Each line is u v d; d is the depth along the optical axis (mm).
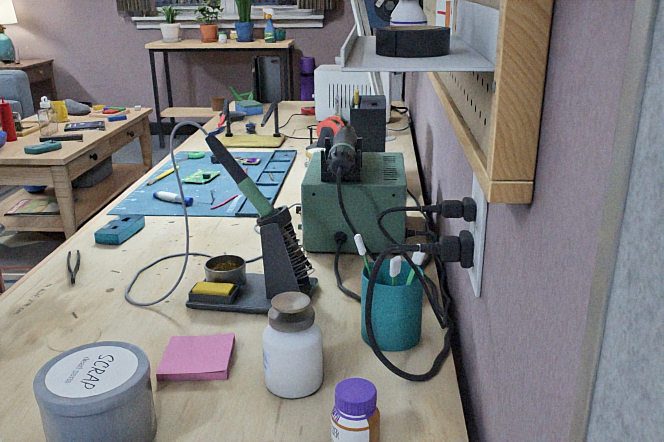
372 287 653
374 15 1648
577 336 320
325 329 774
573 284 328
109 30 4732
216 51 4327
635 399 226
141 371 567
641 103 224
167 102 4901
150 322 795
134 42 4751
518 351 452
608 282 250
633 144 229
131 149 4577
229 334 743
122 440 553
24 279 914
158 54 4771
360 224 956
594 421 268
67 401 528
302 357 628
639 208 225
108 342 613
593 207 299
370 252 893
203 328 779
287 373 632
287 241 812
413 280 753
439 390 657
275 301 637
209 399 648
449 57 461
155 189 1289
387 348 724
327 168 946
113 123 3251
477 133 502
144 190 1283
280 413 625
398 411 626
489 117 448
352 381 561
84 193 3227
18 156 2660
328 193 942
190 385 670
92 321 799
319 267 939
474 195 636
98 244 1031
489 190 413
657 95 212
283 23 4609
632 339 229
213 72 4790
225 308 811
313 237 970
